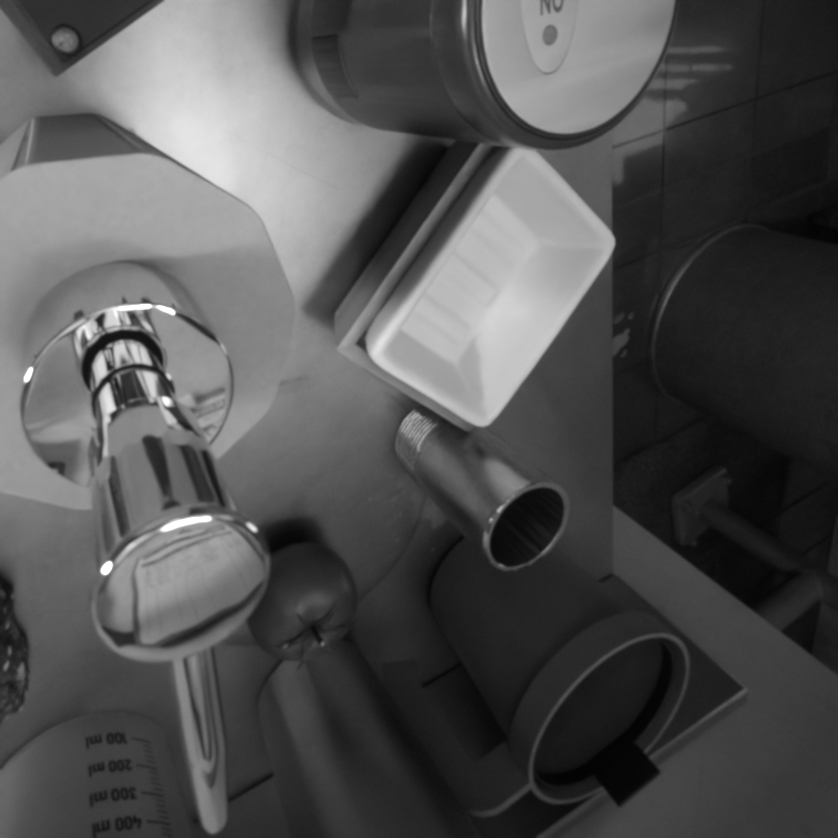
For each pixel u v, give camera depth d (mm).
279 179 271
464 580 364
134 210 110
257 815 366
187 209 114
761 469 2190
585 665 291
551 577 341
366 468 340
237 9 244
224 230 118
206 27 241
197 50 243
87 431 95
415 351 285
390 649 393
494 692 324
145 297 95
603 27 166
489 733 381
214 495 64
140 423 76
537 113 166
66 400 92
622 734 344
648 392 1817
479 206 254
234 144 259
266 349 129
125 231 111
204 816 77
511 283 308
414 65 176
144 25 233
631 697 342
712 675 386
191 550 59
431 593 386
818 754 350
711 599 443
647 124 1503
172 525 58
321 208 283
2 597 267
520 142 170
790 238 1617
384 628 385
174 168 111
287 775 312
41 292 108
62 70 169
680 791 348
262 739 373
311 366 307
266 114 261
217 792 75
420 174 297
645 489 1958
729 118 1604
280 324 128
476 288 298
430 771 300
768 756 354
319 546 316
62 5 144
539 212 287
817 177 1817
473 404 293
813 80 1683
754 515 2269
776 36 1580
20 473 117
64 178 104
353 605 305
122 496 65
